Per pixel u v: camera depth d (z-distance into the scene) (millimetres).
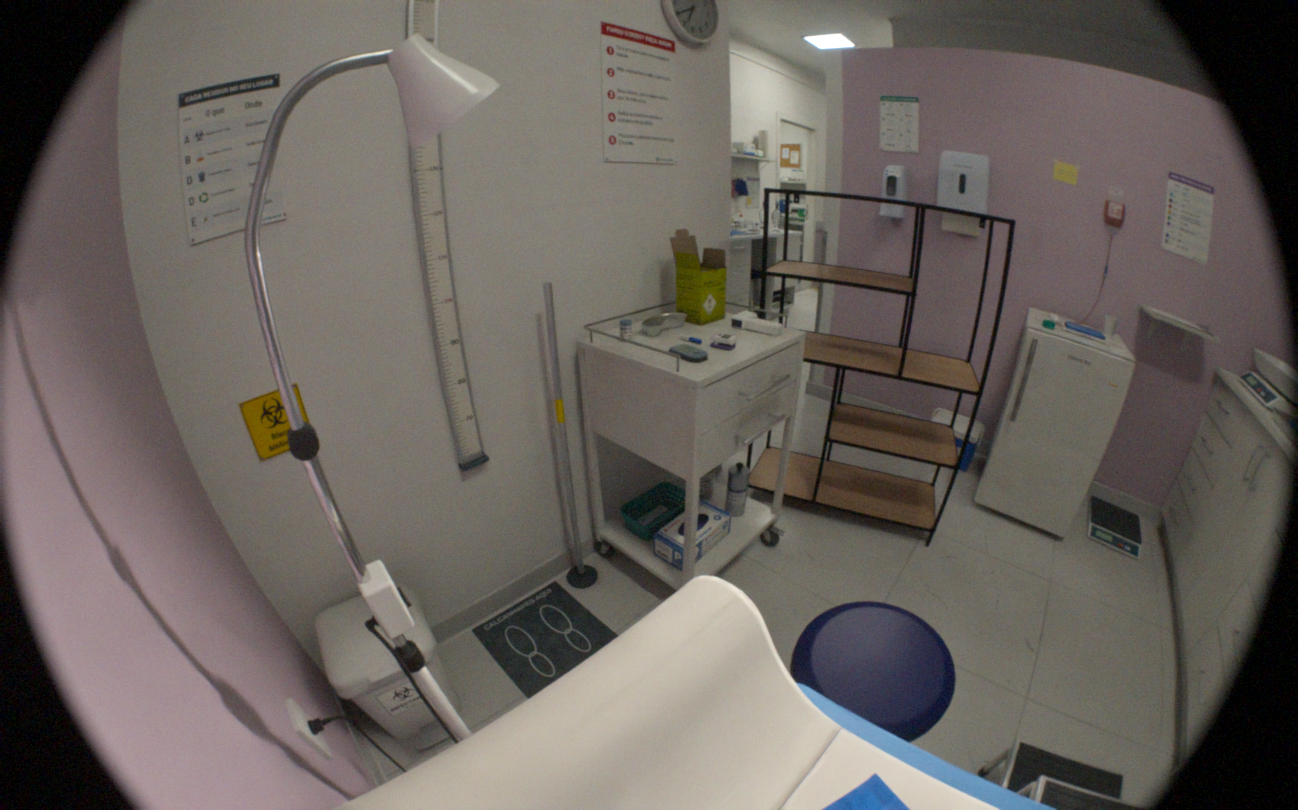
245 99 517
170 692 237
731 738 362
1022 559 1383
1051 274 1554
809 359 1519
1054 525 1416
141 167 414
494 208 992
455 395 1058
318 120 643
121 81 305
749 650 407
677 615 415
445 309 974
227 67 462
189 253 548
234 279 632
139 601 264
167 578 358
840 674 653
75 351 253
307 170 668
